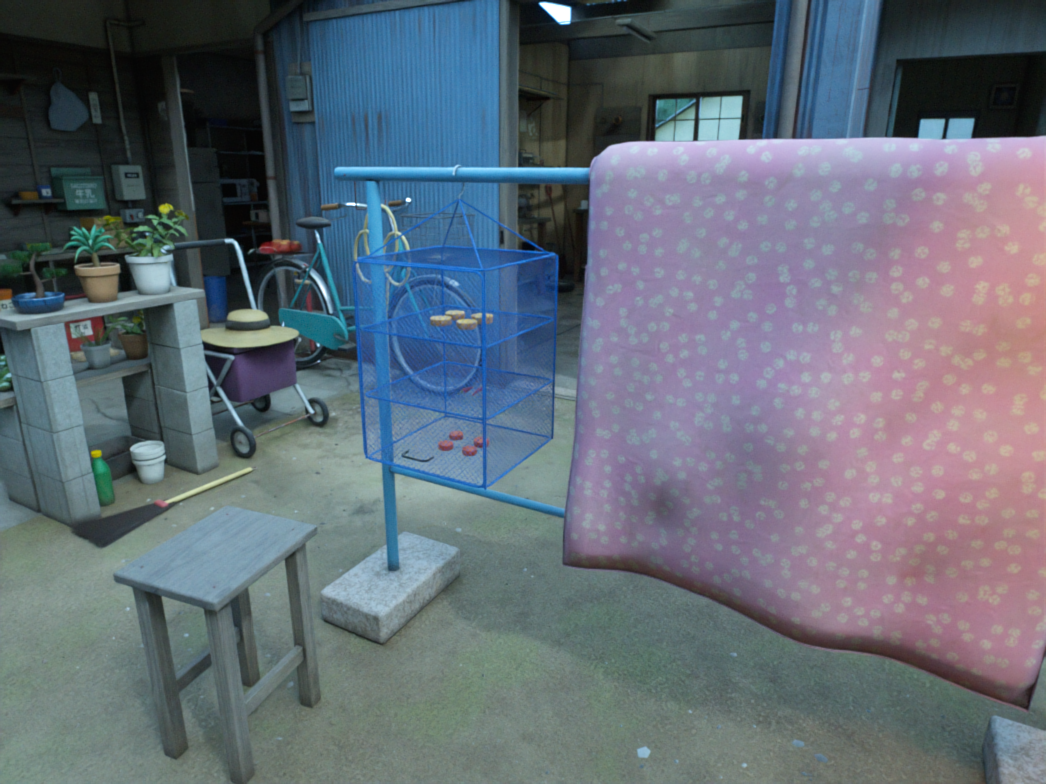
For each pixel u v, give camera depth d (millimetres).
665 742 1468
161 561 1317
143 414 2818
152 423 2802
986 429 1061
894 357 1100
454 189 3712
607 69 7504
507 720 1525
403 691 1608
